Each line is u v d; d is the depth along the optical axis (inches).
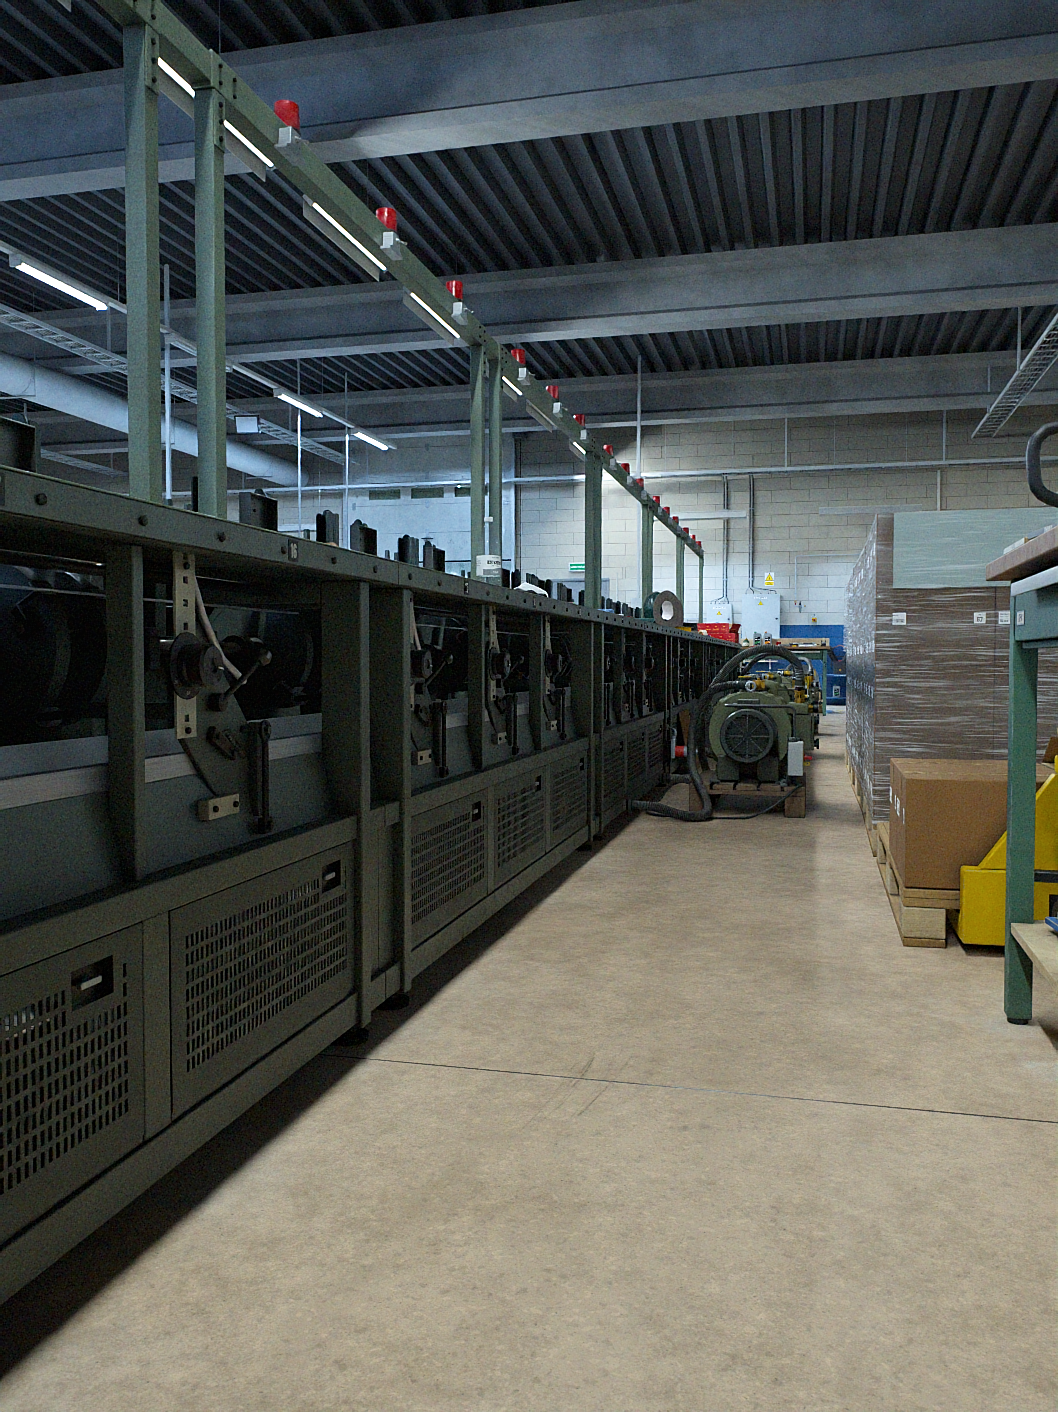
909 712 158.93
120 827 56.91
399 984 90.54
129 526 52.22
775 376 649.49
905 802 110.53
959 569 156.88
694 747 214.42
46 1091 49.01
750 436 730.90
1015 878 86.28
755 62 284.18
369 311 511.23
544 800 140.04
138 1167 55.46
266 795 70.71
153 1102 57.03
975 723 157.15
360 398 709.86
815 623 722.29
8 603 69.99
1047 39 263.72
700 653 335.27
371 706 90.49
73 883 53.34
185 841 63.04
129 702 56.53
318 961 76.04
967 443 699.01
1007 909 87.12
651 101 286.59
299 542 69.50
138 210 83.63
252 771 70.71
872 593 174.20
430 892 98.33
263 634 104.59
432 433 703.83
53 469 858.58
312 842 74.49
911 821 110.14
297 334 520.22
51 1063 49.32
